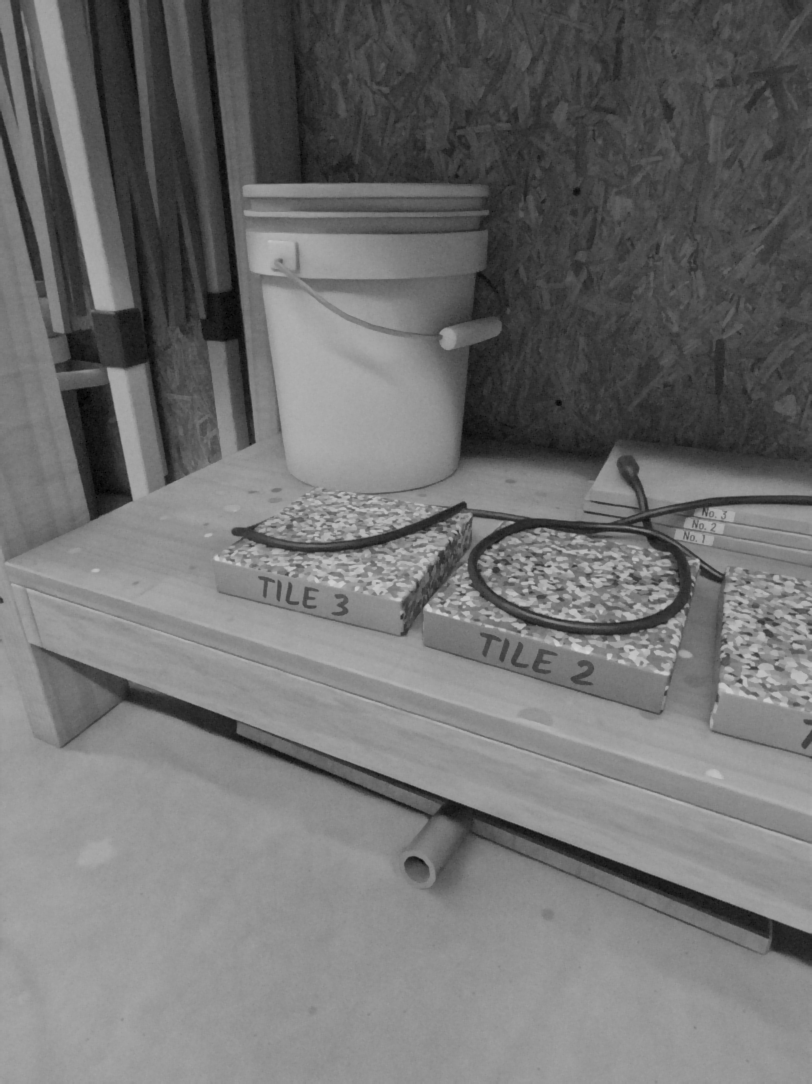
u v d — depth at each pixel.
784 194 0.607
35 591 0.546
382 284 0.574
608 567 0.476
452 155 0.716
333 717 0.447
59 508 0.586
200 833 0.555
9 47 0.653
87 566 0.541
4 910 0.495
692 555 0.521
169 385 1.023
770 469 0.629
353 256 0.554
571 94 0.647
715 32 0.583
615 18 0.609
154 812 0.574
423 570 0.473
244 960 0.462
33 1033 0.422
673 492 0.581
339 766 0.596
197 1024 0.427
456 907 0.497
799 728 0.350
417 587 0.462
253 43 0.682
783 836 0.335
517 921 0.487
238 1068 0.405
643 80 0.618
